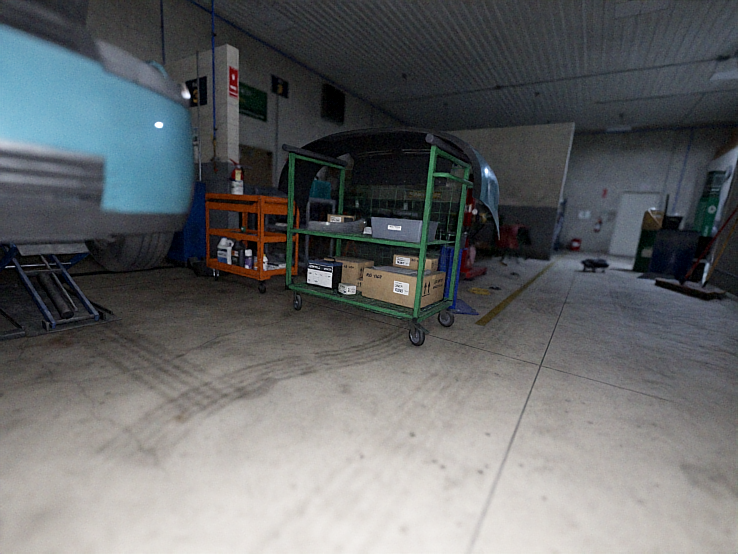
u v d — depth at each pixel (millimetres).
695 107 9090
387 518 872
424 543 812
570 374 1817
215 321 2217
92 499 863
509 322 2694
